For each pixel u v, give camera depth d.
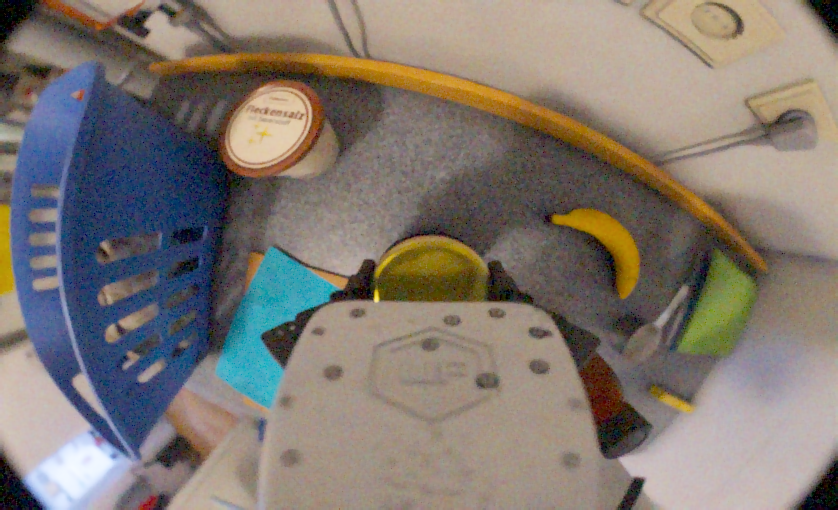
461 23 0.168
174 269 0.220
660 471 0.258
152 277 0.188
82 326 0.075
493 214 0.273
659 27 0.079
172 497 0.952
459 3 0.140
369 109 0.257
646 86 0.154
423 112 0.258
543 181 0.268
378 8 0.163
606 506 0.114
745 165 0.150
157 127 0.127
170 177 0.156
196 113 0.252
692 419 0.288
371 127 0.260
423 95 0.255
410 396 0.065
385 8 0.162
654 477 0.258
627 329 0.264
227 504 0.491
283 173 0.202
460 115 0.258
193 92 0.246
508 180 0.268
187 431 1.437
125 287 0.157
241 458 0.970
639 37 0.101
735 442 0.143
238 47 0.246
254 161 0.176
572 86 0.214
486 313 0.101
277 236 0.276
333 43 0.240
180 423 1.422
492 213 0.273
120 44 0.141
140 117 0.104
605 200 0.270
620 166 0.256
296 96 0.169
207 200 0.225
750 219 0.232
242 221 0.274
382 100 0.255
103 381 0.088
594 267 0.281
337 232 0.276
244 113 0.170
